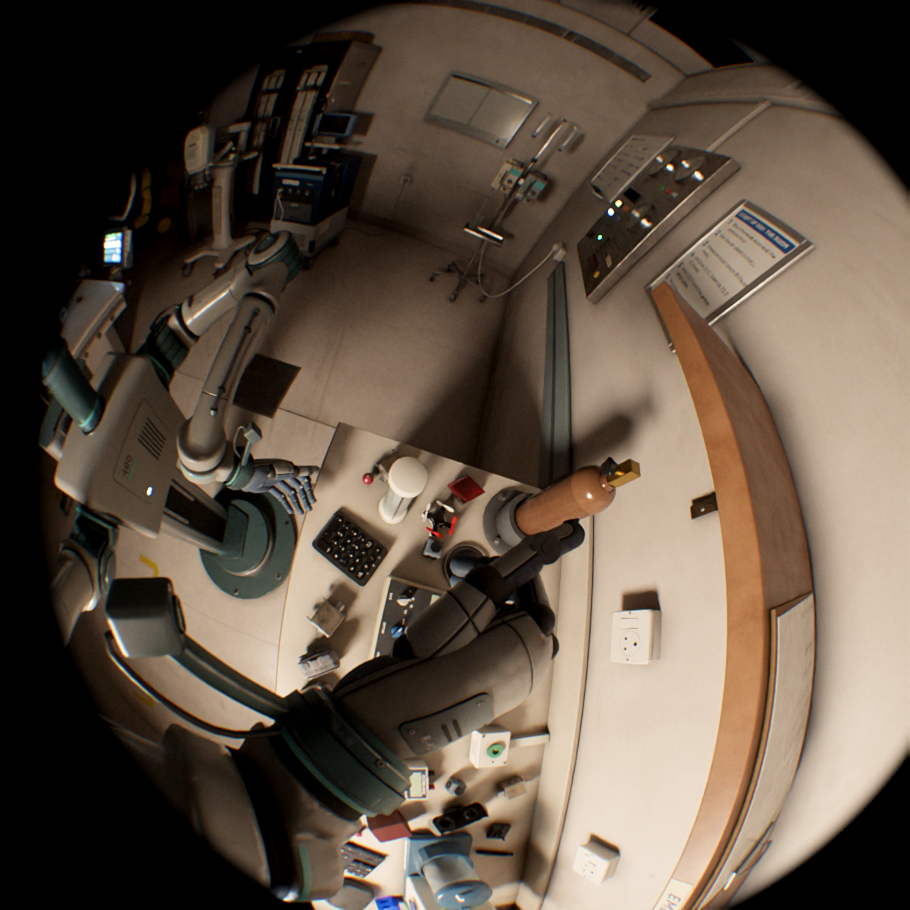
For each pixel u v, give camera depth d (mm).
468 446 1786
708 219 514
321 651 376
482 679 99
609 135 1274
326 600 429
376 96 859
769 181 296
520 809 396
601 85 824
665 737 316
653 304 673
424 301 2059
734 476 158
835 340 241
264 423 1202
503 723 495
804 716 125
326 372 1480
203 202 767
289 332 1416
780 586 140
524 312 1843
